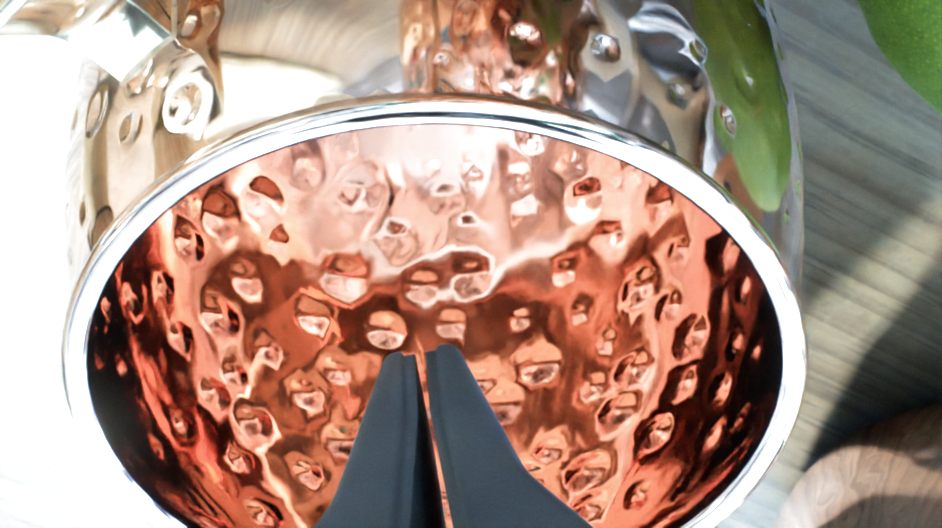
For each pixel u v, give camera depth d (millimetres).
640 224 326
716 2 256
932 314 388
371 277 332
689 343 303
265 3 241
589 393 311
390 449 188
